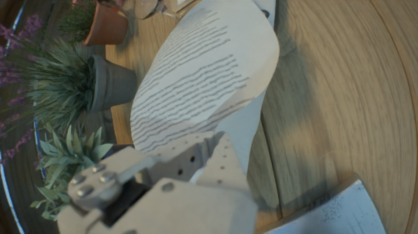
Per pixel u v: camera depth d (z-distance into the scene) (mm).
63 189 132
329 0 96
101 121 430
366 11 75
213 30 121
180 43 133
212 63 123
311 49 118
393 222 59
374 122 88
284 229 124
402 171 64
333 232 94
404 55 57
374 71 84
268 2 116
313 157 124
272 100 145
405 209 52
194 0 186
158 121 141
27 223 160
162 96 135
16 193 167
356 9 81
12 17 176
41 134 271
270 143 150
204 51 123
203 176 60
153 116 141
